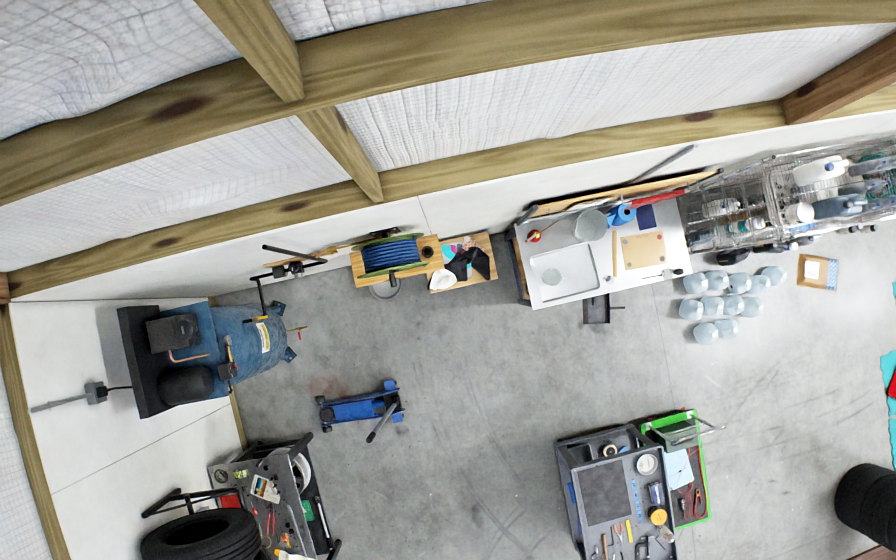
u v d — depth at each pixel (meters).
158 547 2.460
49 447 2.165
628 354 4.487
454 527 4.462
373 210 2.153
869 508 3.923
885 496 3.772
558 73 1.418
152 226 2.032
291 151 1.558
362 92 0.950
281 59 0.805
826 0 0.949
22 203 1.334
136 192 1.534
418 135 1.744
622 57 1.339
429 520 4.463
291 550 3.605
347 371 4.485
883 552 4.412
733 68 1.578
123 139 0.944
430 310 4.494
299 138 1.470
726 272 4.499
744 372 4.484
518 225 3.545
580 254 3.598
